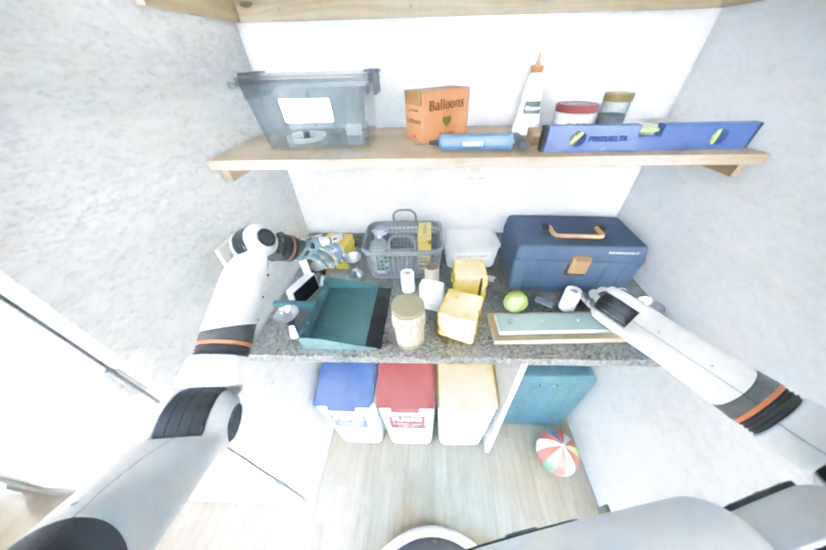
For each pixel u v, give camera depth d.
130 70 0.440
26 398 0.500
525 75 0.731
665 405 0.789
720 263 0.639
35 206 0.335
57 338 0.384
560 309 0.809
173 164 0.513
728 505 0.150
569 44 0.687
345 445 1.295
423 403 0.998
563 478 1.177
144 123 0.461
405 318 0.620
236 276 0.446
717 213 0.646
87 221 0.385
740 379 0.352
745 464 0.587
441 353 0.698
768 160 0.548
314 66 0.732
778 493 0.141
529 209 0.991
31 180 0.331
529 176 0.911
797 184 0.505
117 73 0.421
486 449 1.233
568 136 0.558
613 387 1.015
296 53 0.714
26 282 0.327
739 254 0.600
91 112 0.389
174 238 0.515
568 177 0.910
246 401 0.716
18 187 0.321
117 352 0.422
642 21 0.656
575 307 0.814
